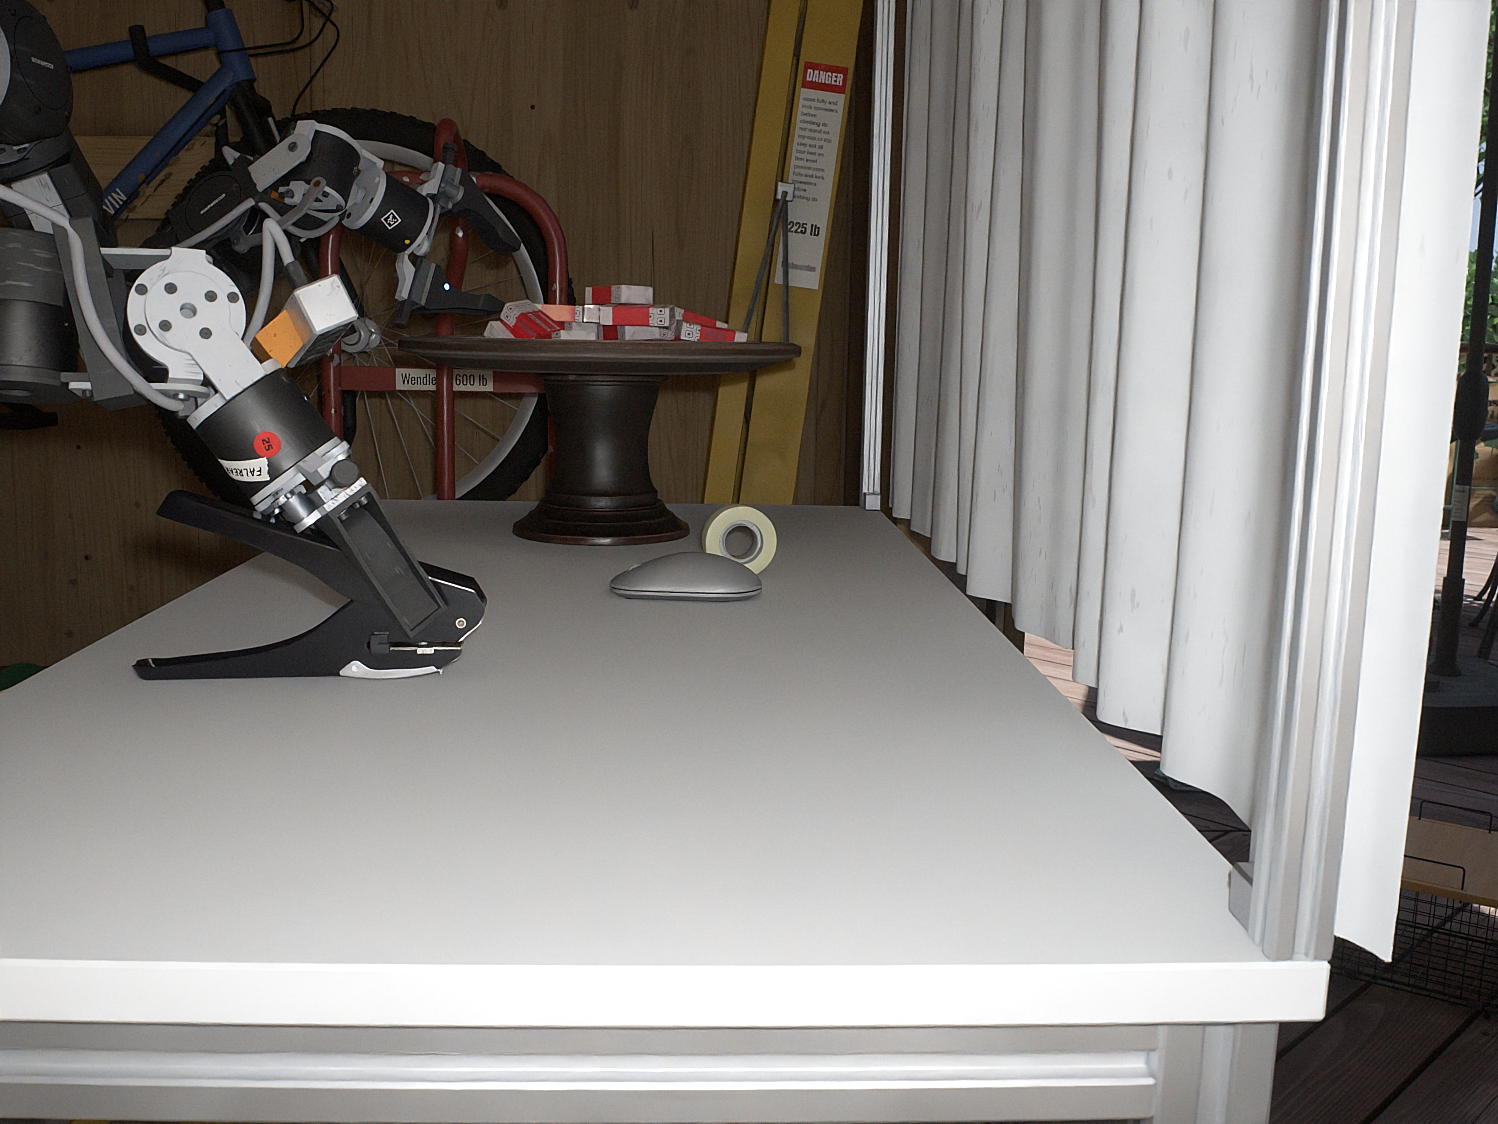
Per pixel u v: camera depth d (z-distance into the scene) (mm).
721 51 2396
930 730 675
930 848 521
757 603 976
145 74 2369
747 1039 435
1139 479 667
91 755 607
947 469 1164
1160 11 635
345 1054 439
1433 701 3346
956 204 1148
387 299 2446
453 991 417
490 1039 431
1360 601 410
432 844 514
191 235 1114
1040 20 854
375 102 2391
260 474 707
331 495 686
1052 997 426
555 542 1218
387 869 489
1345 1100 1827
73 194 1067
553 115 2404
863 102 2278
